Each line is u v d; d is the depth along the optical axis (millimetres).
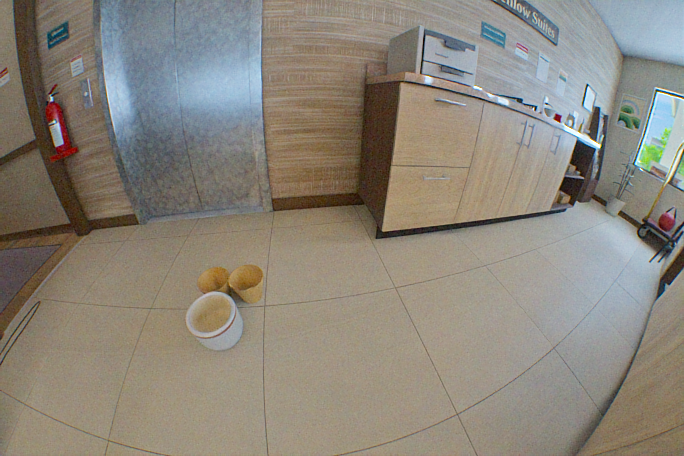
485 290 950
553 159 1247
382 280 1012
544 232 1450
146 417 339
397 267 1094
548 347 626
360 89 1213
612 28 961
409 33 779
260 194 1513
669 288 421
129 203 1141
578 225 1608
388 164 1015
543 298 868
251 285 902
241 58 997
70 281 644
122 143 946
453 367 632
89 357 399
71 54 450
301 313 829
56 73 444
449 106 876
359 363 660
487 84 1337
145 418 335
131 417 314
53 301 492
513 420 419
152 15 636
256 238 1232
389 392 569
